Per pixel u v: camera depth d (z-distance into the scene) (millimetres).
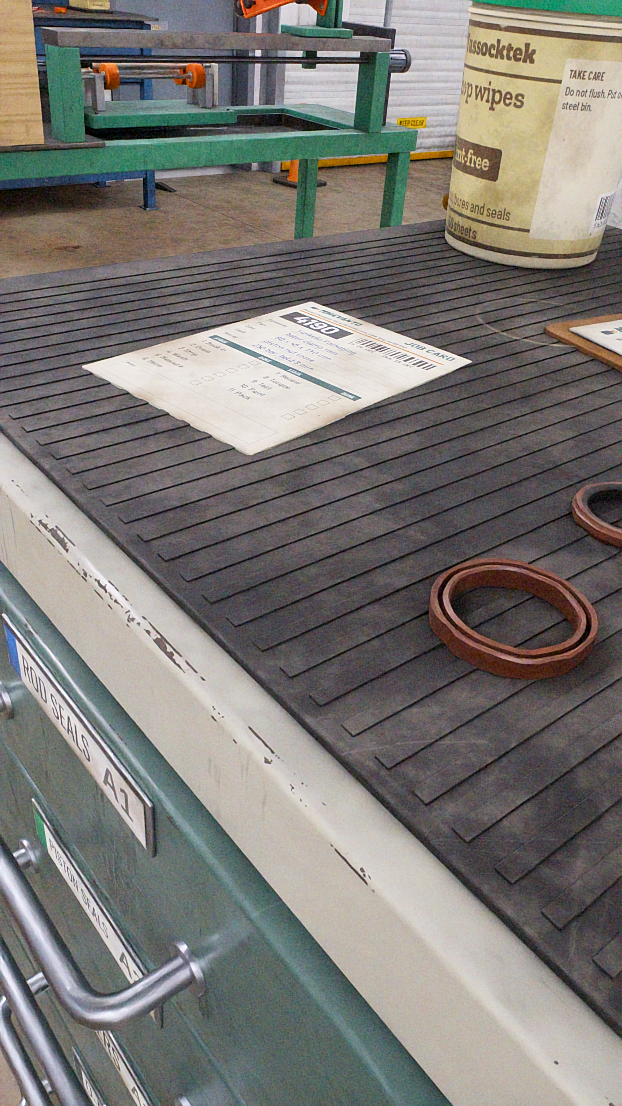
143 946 322
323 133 2406
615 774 207
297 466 319
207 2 5254
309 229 3060
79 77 1912
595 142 516
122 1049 408
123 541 272
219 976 263
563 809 197
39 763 362
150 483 302
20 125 1884
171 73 2399
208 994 277
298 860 209
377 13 5776
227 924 244
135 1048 385
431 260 560
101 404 351
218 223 4636
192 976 276
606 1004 160
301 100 5710
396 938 183
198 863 247
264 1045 250
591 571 277
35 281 469
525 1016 161
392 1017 195
